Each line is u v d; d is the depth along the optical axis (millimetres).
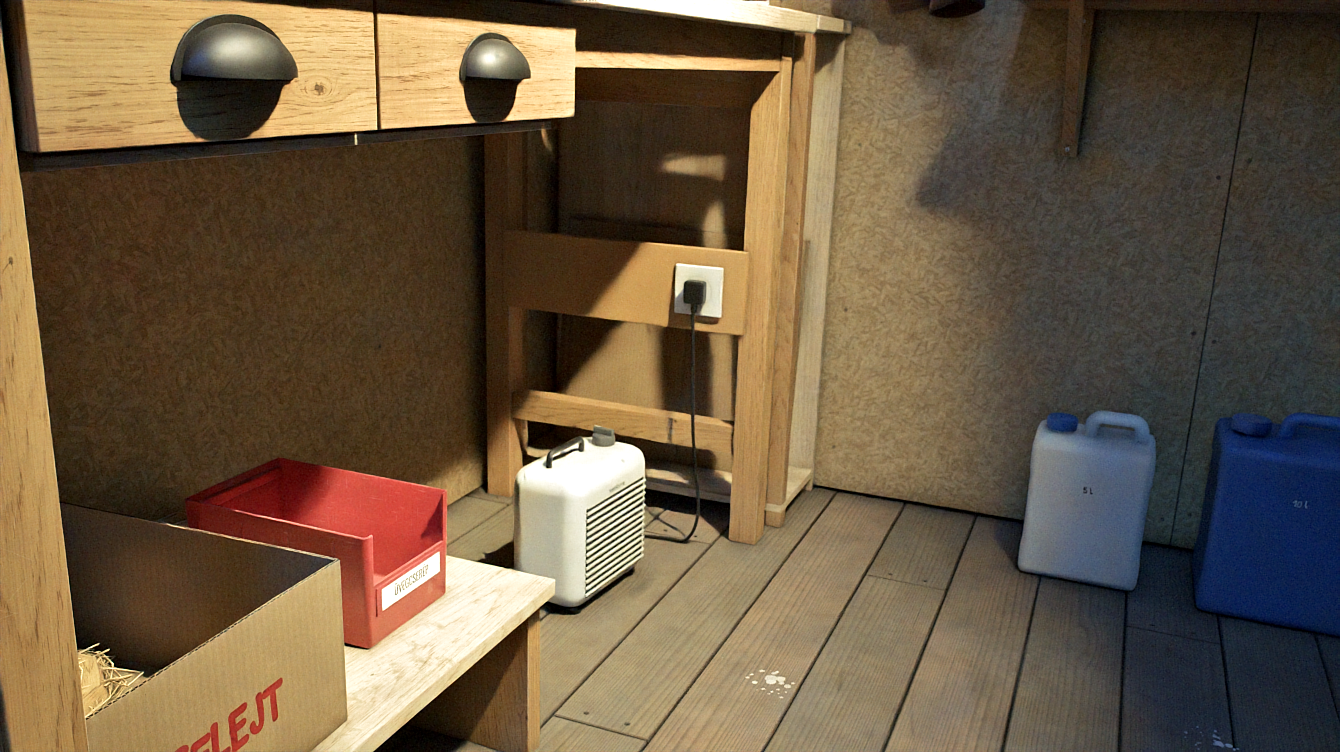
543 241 2002
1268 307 1892
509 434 2149
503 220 2042
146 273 1388
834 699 1525
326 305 1712
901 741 1436
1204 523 1864
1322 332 1870
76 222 1286
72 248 1286
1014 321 2055
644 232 2256
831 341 2197
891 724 1474
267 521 1163
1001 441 2116
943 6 1885
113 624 1107
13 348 599
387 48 842
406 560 1292
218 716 864
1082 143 1941
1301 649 1705
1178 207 1908
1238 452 1730
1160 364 1978
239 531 1182
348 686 1089
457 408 2099
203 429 1511
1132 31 1871
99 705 985
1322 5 1600
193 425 1493
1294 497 1715
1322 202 1825
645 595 1804
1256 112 1831
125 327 1369
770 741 1428
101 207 1314
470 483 2179
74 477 1330
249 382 1580
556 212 2358
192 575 1054
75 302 1299
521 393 2128
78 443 1329
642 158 2241
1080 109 1909
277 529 1160
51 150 593
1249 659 1670
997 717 1497
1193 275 1924
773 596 1815
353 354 1789
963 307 2084
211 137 694
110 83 621
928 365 2135
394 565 1301
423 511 1268
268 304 1595
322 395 1731
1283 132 1823
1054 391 2058
